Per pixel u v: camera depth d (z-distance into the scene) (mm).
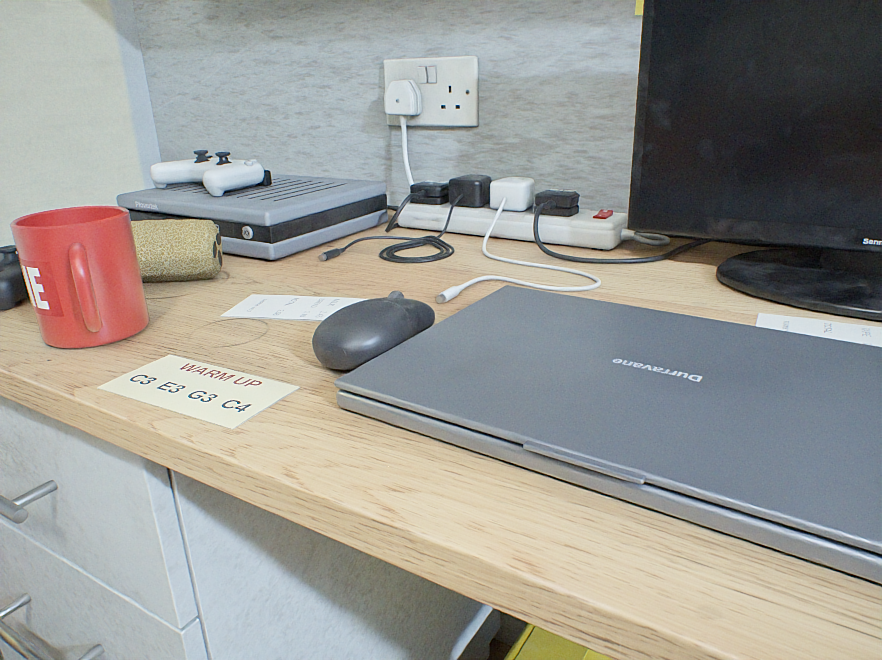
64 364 483
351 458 353
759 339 433
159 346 509
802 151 558
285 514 344
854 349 414
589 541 286
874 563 253
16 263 632
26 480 587
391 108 893
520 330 462
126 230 512
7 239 1037
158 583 511
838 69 526
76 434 503
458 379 392
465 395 373
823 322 508
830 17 518
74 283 488
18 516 514
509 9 799
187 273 649
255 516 565
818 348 417
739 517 279
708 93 581
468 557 282
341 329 444
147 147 1212
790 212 577
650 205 640
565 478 322
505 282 633
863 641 233
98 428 426
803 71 539
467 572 285
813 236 575
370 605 749
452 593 931
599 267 669
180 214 776
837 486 283
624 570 269
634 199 647
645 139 622
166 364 475
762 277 586
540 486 324
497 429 338
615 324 466
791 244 587
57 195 1091
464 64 843
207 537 523
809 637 235
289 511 342
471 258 716
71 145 1096
